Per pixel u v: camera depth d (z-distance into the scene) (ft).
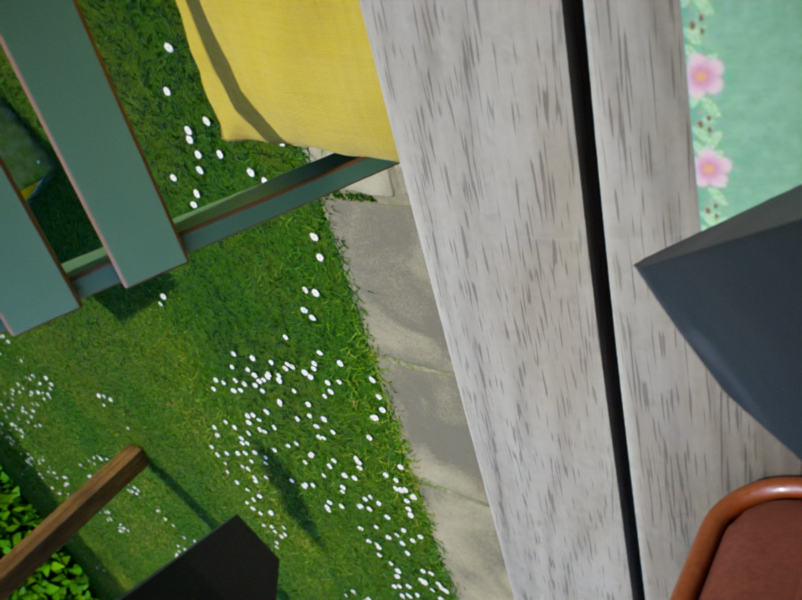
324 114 1.877
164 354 7.607
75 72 1.782
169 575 0.320
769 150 0.479
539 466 1.158
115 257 2.021
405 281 4.928
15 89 6.183
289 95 1.886
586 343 0.953
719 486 0.971
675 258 0.222
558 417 1.066
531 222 0.887
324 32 1.696
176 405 8.248
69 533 9.073
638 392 0.951
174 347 7.413
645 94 0.721
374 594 8.332
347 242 5.020
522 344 1.018
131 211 1.986
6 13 1.669
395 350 5.444
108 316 7.836
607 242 0.845
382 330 5.387
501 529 1.325
